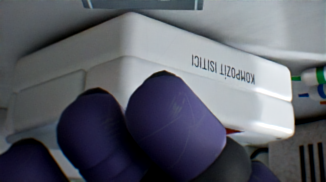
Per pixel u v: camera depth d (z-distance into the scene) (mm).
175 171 95
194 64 308
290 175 549
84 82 297
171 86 96
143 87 97
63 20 315
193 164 94
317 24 322
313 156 532
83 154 99
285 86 368
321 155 525
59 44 325
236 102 326
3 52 368
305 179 532
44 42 350
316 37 343
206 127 96
